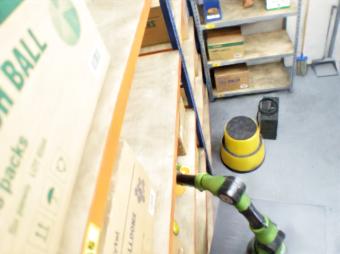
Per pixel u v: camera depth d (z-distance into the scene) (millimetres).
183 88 1654
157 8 1235
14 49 290
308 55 2928
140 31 685
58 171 350
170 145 948
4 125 264
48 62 355
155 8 1236
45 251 297
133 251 592
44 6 355
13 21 291
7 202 253
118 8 773
